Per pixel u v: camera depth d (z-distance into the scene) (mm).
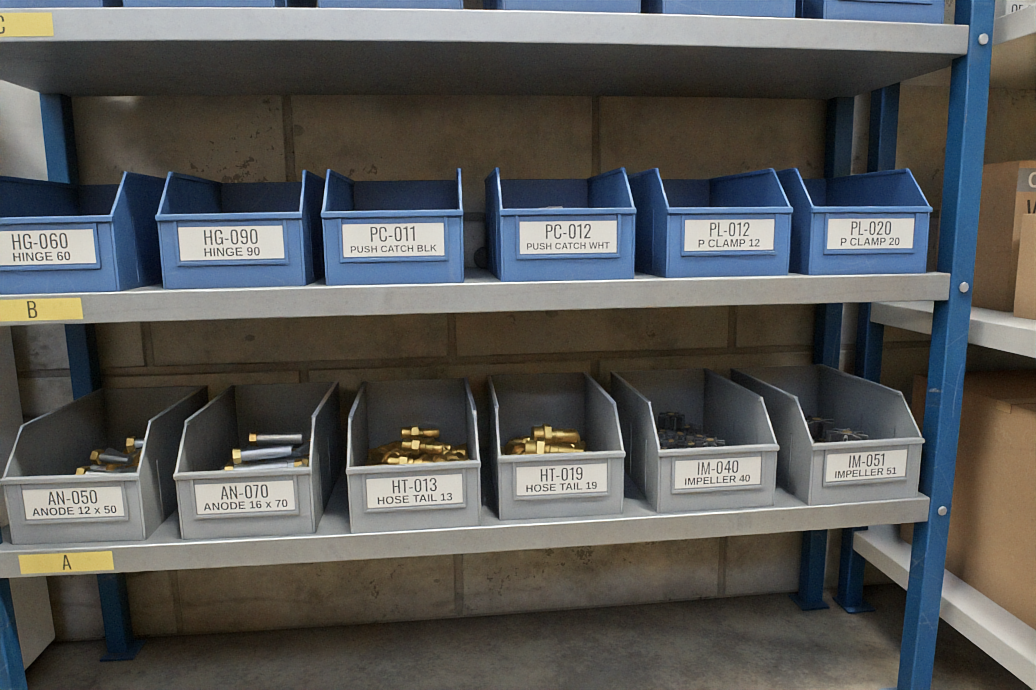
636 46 735
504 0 712
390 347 1061
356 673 1007
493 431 890
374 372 1064
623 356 1108
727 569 1187
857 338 1102
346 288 736
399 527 788
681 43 732
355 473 768
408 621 1142
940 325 830
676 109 1049
